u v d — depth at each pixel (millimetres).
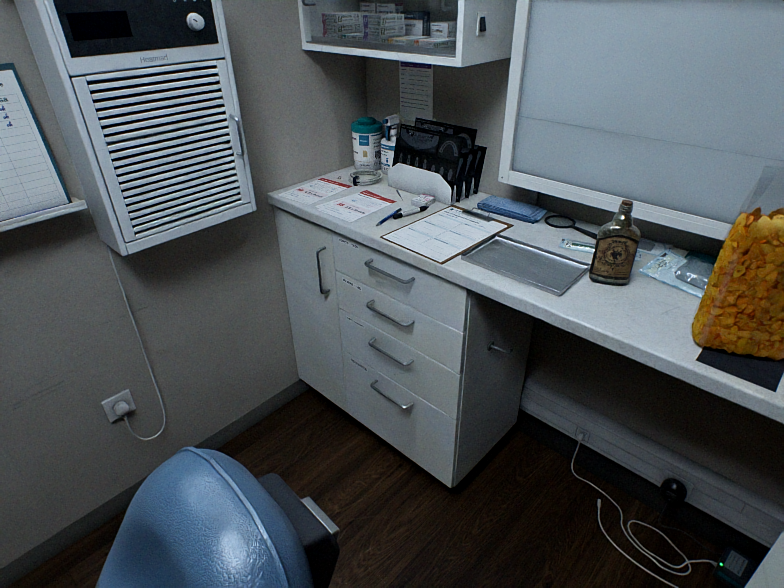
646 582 1485
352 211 1528
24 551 1499
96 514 1635
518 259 1253
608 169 1238
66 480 1517
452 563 1540
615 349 997
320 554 290
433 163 1572
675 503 1616
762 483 1405
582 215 1455
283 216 1689
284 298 1910
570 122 1256
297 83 1616
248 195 1457
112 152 1219
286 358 2037
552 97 1262
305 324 1890
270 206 1710
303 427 2016
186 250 1538
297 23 1541
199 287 1618
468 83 1539
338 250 1547
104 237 1296
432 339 1405
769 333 883
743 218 827
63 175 1224
